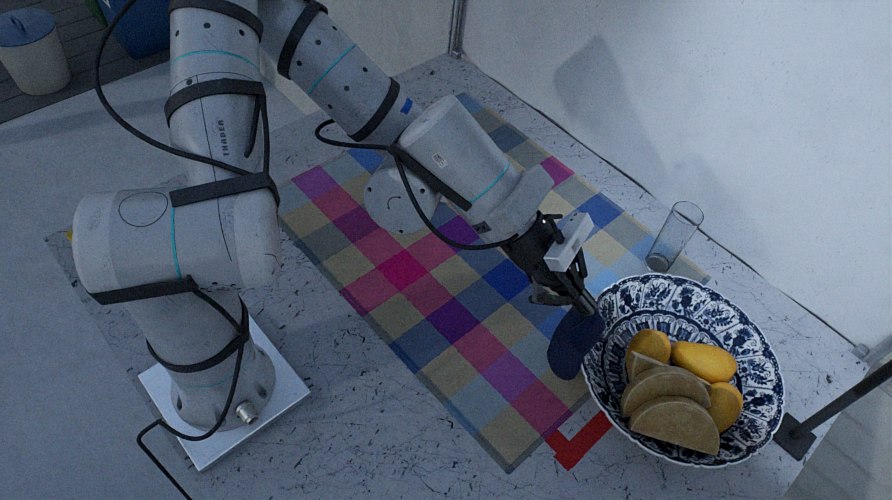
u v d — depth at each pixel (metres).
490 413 0.984
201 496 1.691
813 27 0.923
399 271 1.141
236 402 0.887
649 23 1.134
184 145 0.659
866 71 0.898
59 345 1.927
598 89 1.305
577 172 1.357
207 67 0.674
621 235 1.252
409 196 0.762
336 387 0.987
